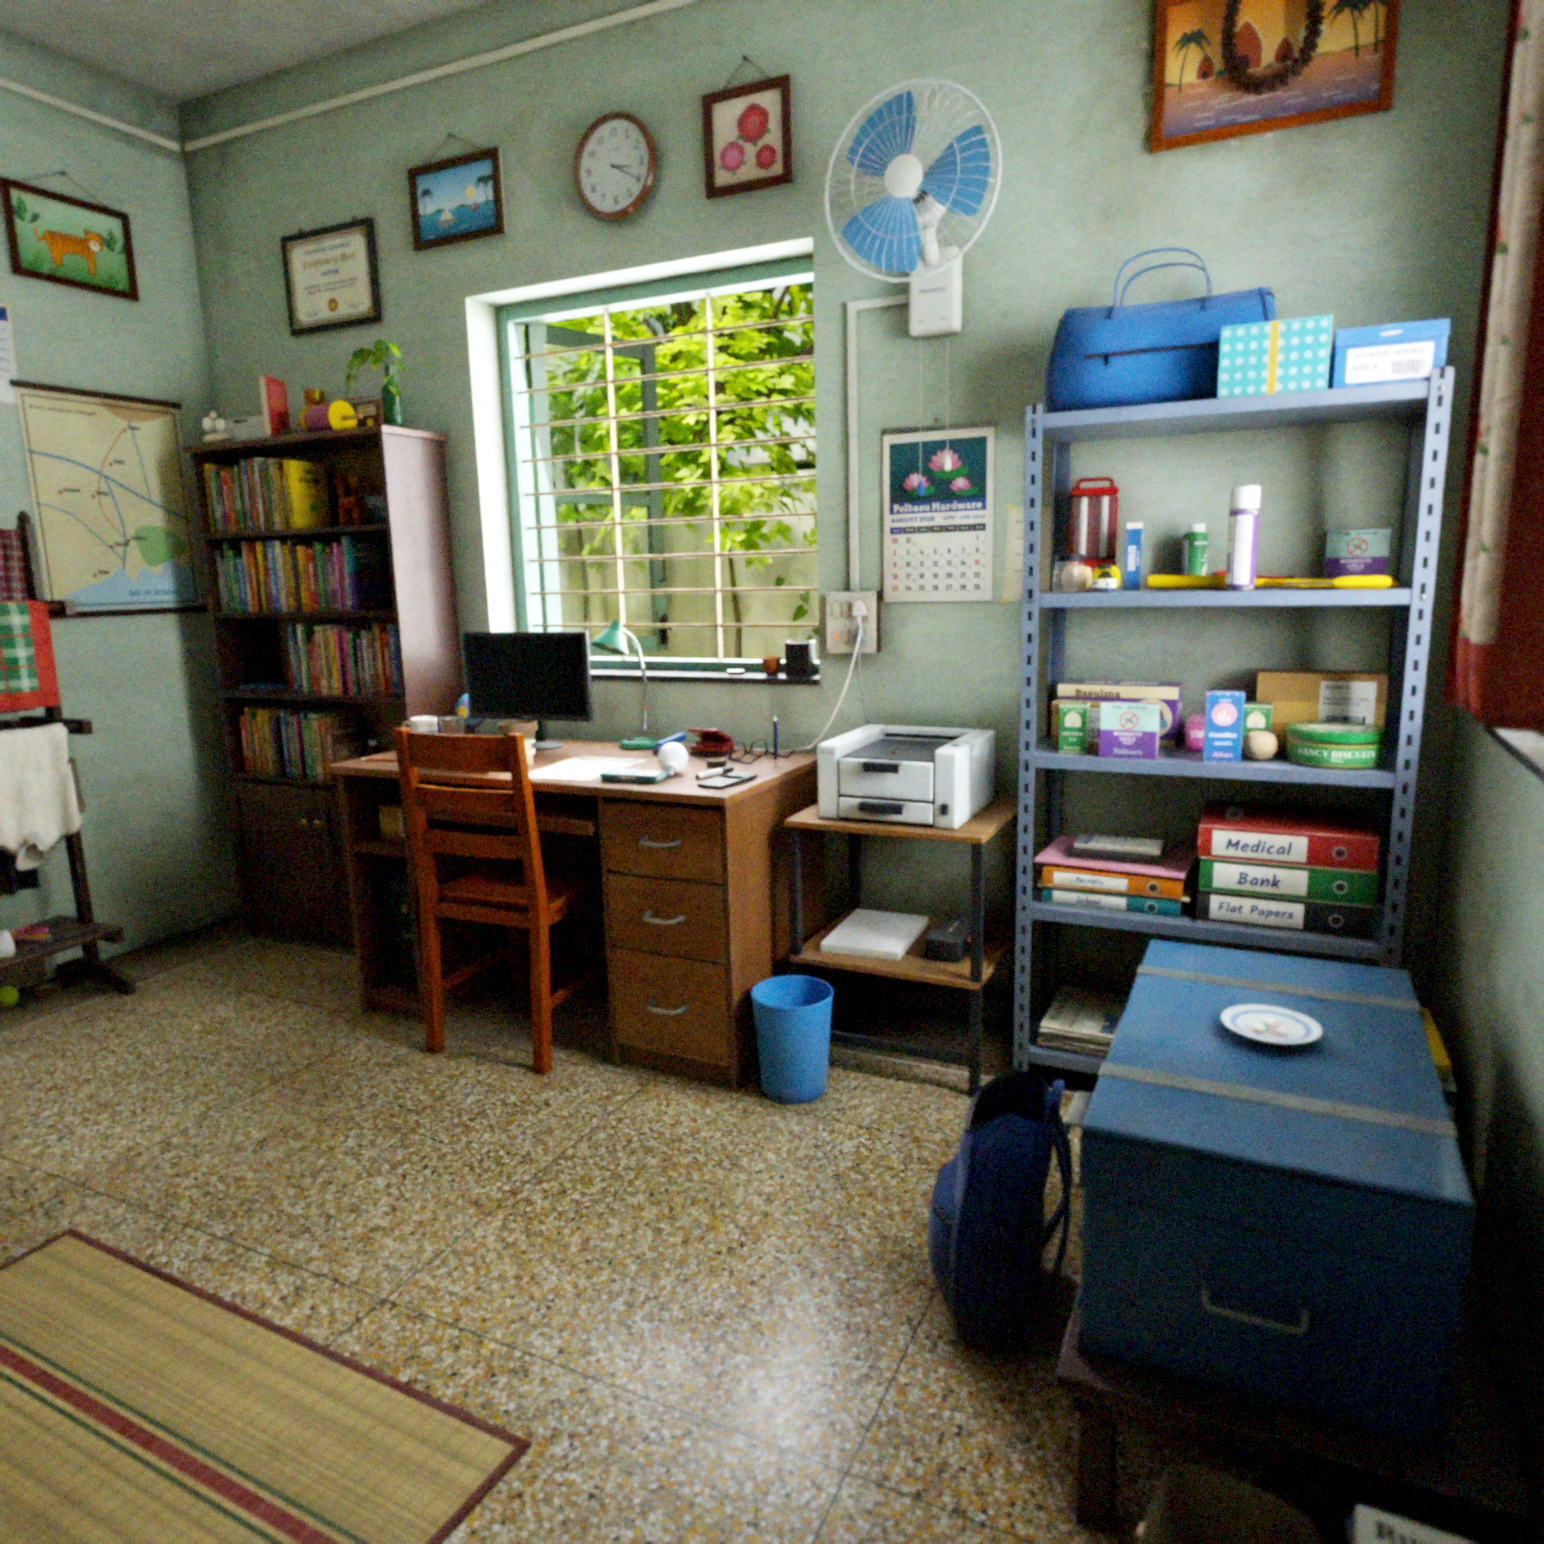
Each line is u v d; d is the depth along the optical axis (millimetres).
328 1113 2556
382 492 3308
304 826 3593
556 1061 2801
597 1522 1433
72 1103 2636
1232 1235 1279
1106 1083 1442
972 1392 1643
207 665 3934
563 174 3090
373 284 3444
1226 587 2258
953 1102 2536
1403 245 2247
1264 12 2271
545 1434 1583
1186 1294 1318
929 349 2720
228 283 3748
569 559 3516
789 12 2721
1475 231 2190
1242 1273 1283
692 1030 2630
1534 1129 1461
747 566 4501
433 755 2662
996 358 2652
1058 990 2813
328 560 3439
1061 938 2849
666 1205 2150
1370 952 2204
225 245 3721
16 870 3300
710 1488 1482
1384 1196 1193
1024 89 2513
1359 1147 1270
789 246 2873
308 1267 1982
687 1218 2105
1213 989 1750
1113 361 2284
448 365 3394
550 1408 1632
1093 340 2303
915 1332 1775
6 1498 1491
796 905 2670
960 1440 1554
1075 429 2339
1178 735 2529
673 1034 2659
